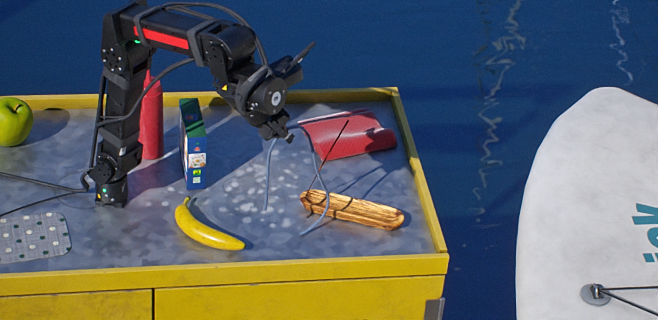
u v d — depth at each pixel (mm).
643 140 2930
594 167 2863
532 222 2774
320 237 2626
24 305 2488
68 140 2804
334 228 2650
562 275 2652
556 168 2863
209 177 2744
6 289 2458
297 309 2596
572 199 2796
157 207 2661
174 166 2763
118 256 2544
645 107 3017
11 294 2467
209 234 2563
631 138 2931
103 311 2525
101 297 2503
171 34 2293
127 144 2541
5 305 2481
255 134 2867
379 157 2836
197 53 2272
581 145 2905
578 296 2612
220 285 2532
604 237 2727
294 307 2591
